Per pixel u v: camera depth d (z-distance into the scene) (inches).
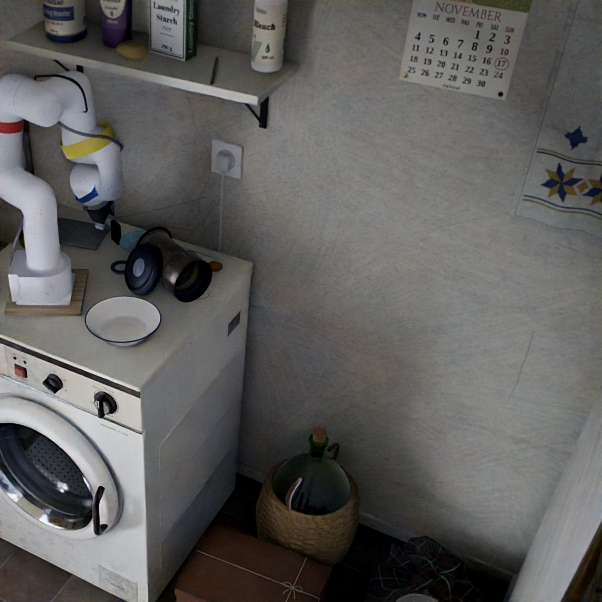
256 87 72.28
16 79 72.44
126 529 88.34
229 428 98.49
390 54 71.20
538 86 66.80
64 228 91.37
